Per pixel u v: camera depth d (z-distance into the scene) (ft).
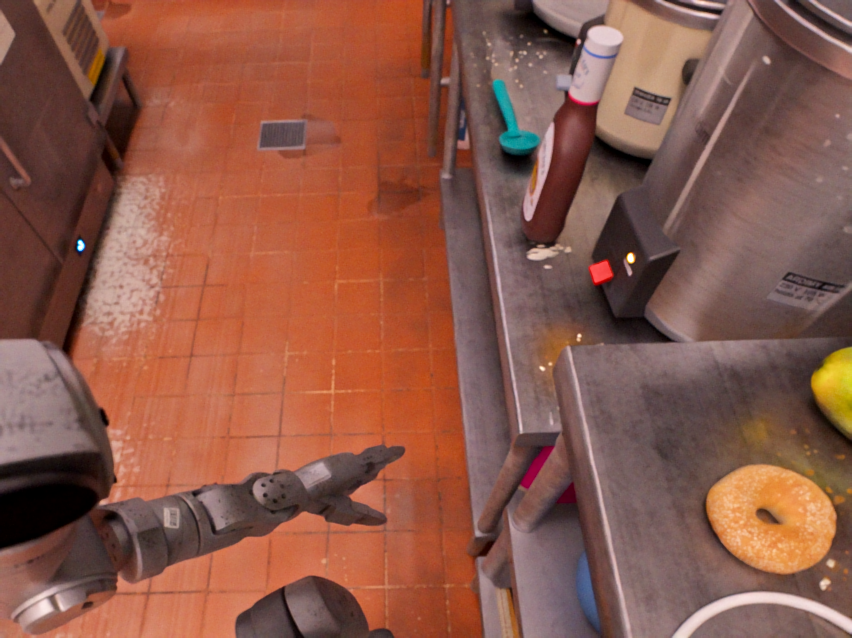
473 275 4.586
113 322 5.316
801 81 1.298
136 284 5.530
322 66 7.242
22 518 0.551
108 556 1.112
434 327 5.183
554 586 2.339
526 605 2.305
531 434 2.025
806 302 1.670
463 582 4.070
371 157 6.357
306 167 6.303
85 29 5.706
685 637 1.083
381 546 4.215
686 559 1.181
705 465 1.282
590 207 2.548
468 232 4.820
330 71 7.184
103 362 5.092
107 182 5.950
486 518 3.289
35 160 4.503
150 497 4.450
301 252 5.681
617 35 1.782
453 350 5.053
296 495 1.554
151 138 6.622
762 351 1.430
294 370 4.996
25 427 0.474
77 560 1.016
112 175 6.331
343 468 1.692
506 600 3.218
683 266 1.849
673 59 2.199
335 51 7.402
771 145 1.425
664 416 1.346
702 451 1.299
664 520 1.223
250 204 6.039
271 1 8.052
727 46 1.477
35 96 4.525
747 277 1.698
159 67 7.337
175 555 1.258
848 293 1.605
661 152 1.881
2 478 0.465
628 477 1.274
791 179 1.433
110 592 1.089
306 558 4.183
